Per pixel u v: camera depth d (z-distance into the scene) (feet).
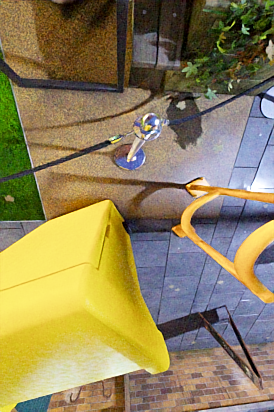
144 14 2.315
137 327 1.538
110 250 2.266
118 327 1.254
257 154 4.826
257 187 5.334
